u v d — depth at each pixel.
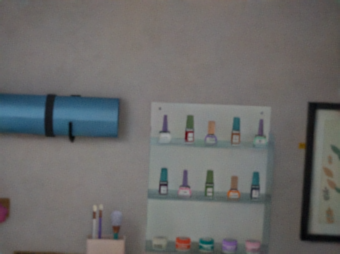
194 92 2.484
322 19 2.462
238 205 2.523
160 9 2.453
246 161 2.507
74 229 2.531
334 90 2.488
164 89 2.482
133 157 2.506
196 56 2.471
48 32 2.457
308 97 2.490
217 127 2.494
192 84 2.481
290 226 2.537
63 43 2.462
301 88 2.486
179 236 2.533
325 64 2.478
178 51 2.469
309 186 2.492
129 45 2.465
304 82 2.484
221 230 2.532
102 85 2.478
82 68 2.471
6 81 2.473
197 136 2.496
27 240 2.533
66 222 2.528
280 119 2.497
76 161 2.505
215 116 2.489
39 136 2.495
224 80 2.481
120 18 2.455
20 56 2.465
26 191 2.515
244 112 2.489
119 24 2.457
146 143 2.501
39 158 2.503
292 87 2.486
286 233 2.540
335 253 2.549
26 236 2.531
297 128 2.501
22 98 2.378
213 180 2.413
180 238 2.434
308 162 2.483
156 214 2.524
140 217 2.528
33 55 2.465
